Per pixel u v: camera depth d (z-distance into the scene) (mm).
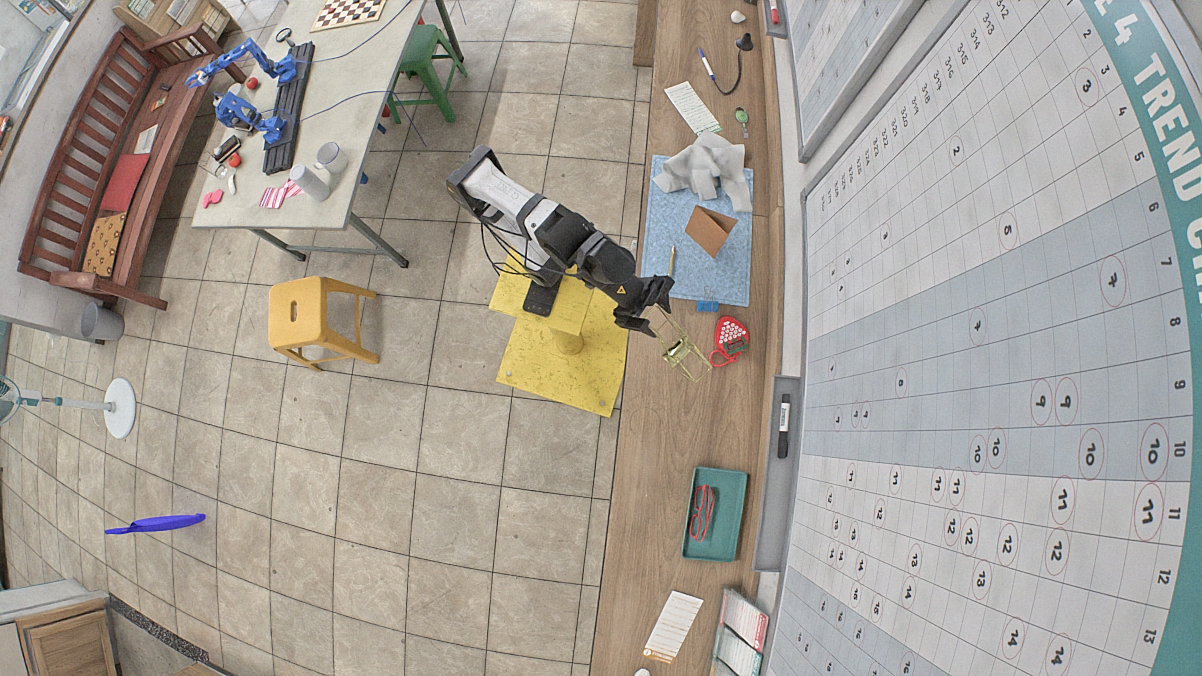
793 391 896
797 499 829
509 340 2119
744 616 928
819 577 679
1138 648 137
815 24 854
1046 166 298
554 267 1034
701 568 1047
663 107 1243
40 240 1502
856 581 568
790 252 1062
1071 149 262
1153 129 166
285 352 1760
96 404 1851
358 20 1597
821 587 664
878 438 589
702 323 1142
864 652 496
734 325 1124
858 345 679
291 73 1496
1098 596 194
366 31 1595
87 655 1464
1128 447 202
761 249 1173
